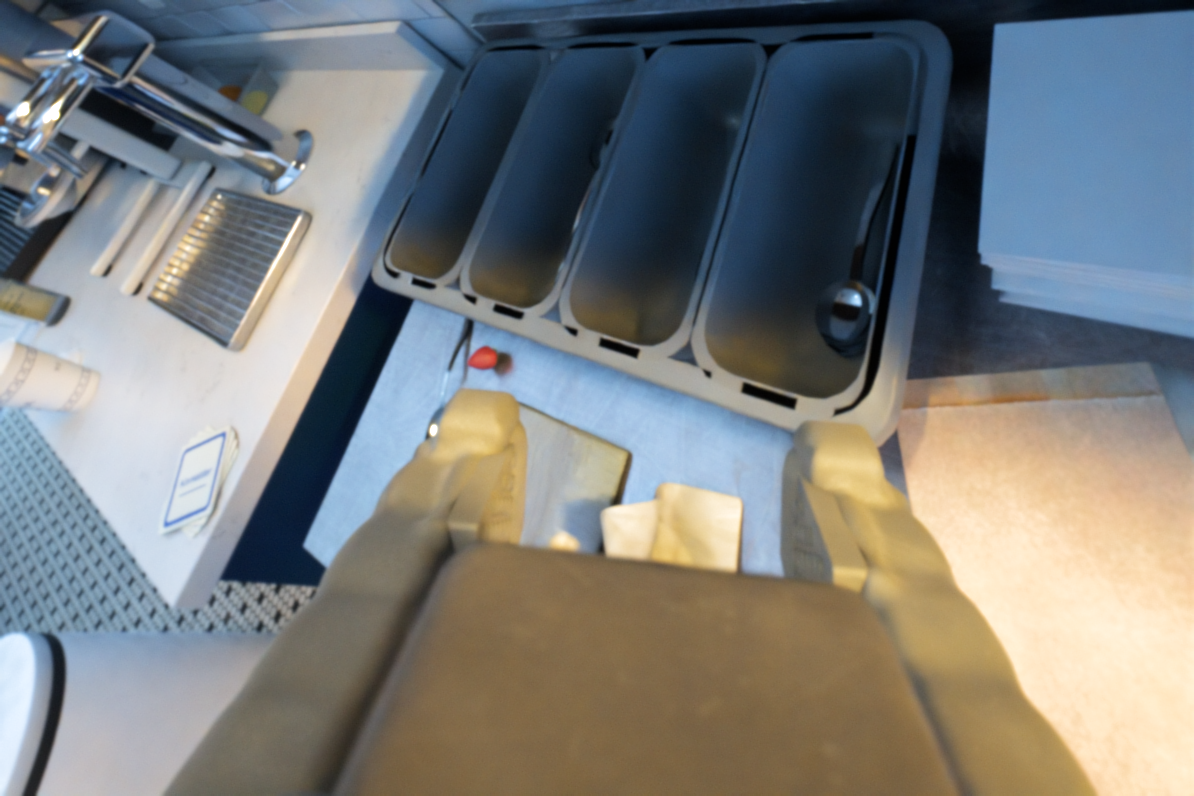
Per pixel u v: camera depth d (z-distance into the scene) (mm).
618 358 510
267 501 832
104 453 988
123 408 1025
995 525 413
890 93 572
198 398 935
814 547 119
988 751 79
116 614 2107
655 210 643
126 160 1252
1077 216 397
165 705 1237
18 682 1139
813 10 595
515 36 852
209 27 1381
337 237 959
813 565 117
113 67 857
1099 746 351
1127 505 389
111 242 1311
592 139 762
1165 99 405
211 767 72
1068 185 408
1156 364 417
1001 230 415
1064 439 417
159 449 921
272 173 1105
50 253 1533
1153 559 373
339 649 88
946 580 109
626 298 608
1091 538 388
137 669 1247
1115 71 428
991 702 86
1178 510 379
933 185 464
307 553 869
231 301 1013
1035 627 382
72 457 1029
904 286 428
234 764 73
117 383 1073
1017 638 384
